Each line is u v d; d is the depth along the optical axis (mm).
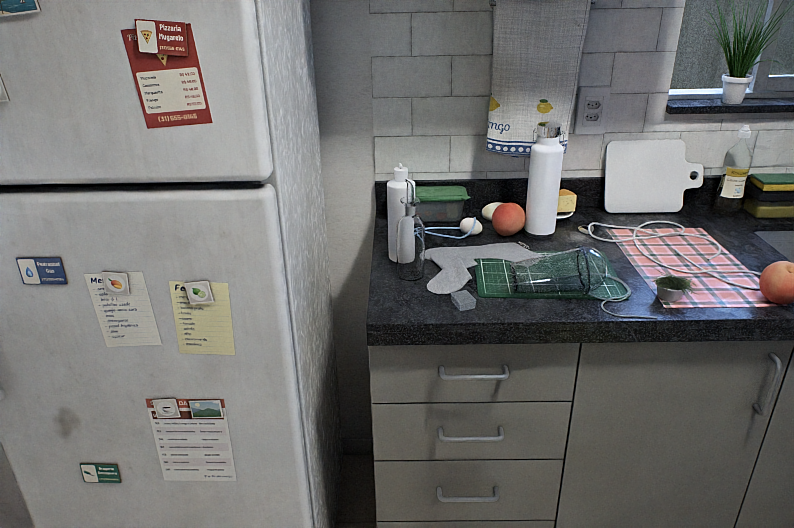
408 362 1225
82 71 883
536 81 1455
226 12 846
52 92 896
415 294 1256
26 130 922
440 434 1281
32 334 1088
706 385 1247
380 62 1515
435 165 1634
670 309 1185
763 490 1379
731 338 1168
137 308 1061
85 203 975
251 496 1265
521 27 1408
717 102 1567
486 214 1588
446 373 1237
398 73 1527
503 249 1426
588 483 1372
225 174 952
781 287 1157
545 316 1171
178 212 981
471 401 1269
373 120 1580
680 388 1251
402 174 1306
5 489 1618
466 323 1156
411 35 1487
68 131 922
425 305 1216
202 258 1018
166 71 881
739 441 1314
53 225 992
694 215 1602
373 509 1884
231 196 970
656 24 1472
